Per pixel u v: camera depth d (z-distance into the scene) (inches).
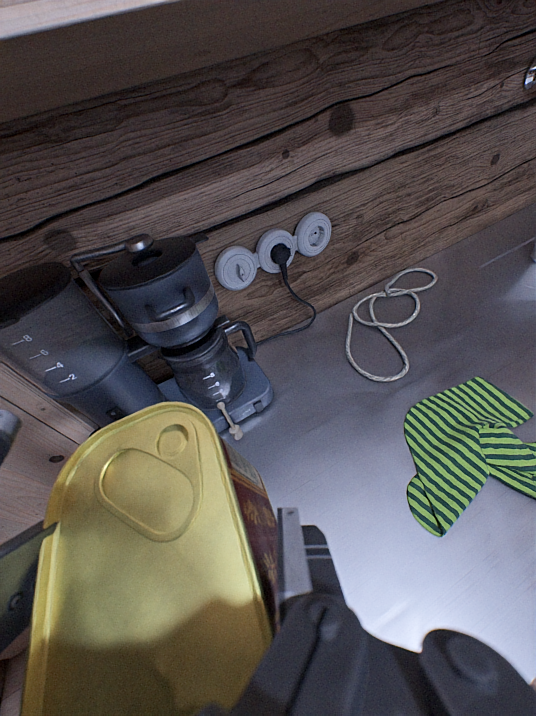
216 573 2.56
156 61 8.53
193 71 13.26
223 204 17.51
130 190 15.16
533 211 32.57
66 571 2.84
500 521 13.33
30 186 13.10
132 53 6.74
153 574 2.66
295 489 16.37
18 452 20.51
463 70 19.64
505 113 24.19
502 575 12.04
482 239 30.74
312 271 24.23
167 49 7.42
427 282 27.47
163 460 3.25
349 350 22.95
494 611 11.36
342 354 23.14
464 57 19.16
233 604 2.41
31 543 2.81
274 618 2.58
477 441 15.03
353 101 17.29
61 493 3.35
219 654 2.24
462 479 14.60
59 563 2.90
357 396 19.95
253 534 3.15
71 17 4.04
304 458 17.57
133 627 2.46
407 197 24.23
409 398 18.95
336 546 14.01
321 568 2.38
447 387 18.92
